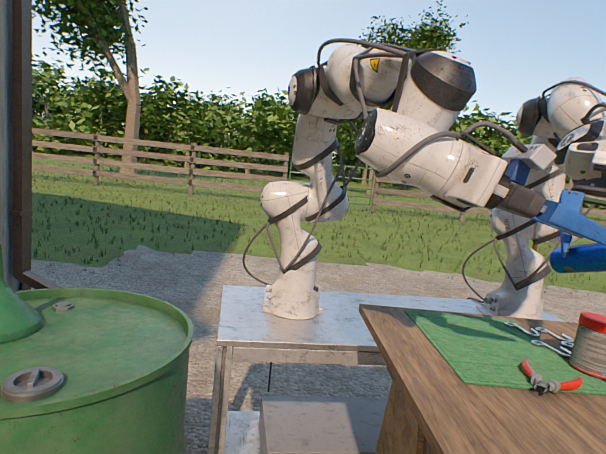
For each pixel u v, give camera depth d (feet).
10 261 8.407
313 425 4.332
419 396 1.988
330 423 4.395
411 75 2.020
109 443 1.900
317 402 4.760
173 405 2.264
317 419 4.441
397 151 1.845
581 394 2.180
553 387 2.139
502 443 1.695
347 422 4.444
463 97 1.958
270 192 3.816
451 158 1.840
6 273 8.217
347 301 4.661
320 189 3.786
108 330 2.558
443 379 2.182
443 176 1.856
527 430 1.805
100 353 2.267
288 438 4.087
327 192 3.770
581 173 2.563
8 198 8.156
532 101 3.822
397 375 2.215
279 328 3.702
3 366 2.047
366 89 2.605
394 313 3.139
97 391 1.814
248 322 3.766
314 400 4.795
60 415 1.742
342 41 2.329
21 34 7.704
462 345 2.641
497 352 2.589
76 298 3.029
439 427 1.757
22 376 1.926
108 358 2.222
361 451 4.009
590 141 2.614
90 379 2.008
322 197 3.821
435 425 1.769
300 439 4.090
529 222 4.227
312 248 3.938
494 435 1.743
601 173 2.459
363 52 2.543
